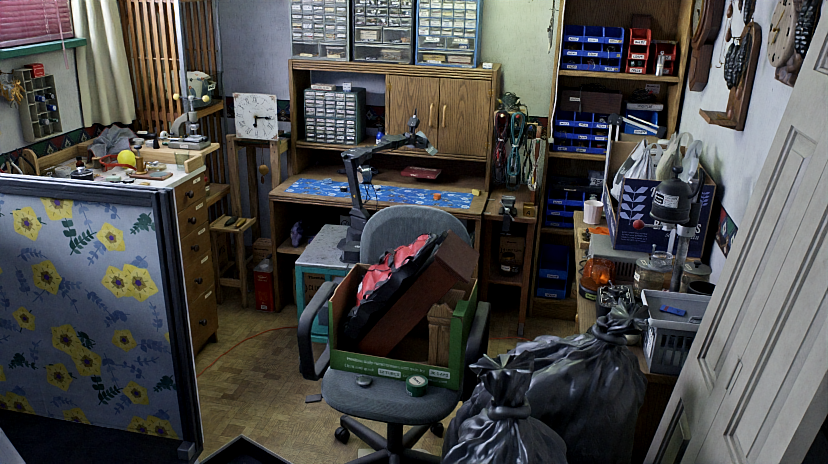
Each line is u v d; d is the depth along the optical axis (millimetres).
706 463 1424
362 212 2911
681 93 3114
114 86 3113
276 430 2669
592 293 2236
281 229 3480
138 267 1328
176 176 2769
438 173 3517
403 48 3447
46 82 2801
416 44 3252
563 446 1334
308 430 2674
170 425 1470
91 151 2931
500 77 3442
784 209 1359
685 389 1680
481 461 1245
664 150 2702
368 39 3294
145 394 1450
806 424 1076
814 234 1189
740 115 2050
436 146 3395
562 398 1518
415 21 3262
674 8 3159
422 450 2575
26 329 1450
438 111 3328
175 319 1321
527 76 3462
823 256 1139
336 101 3466
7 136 2635
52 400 1515
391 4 3261
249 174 3764
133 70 3408
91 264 1349
